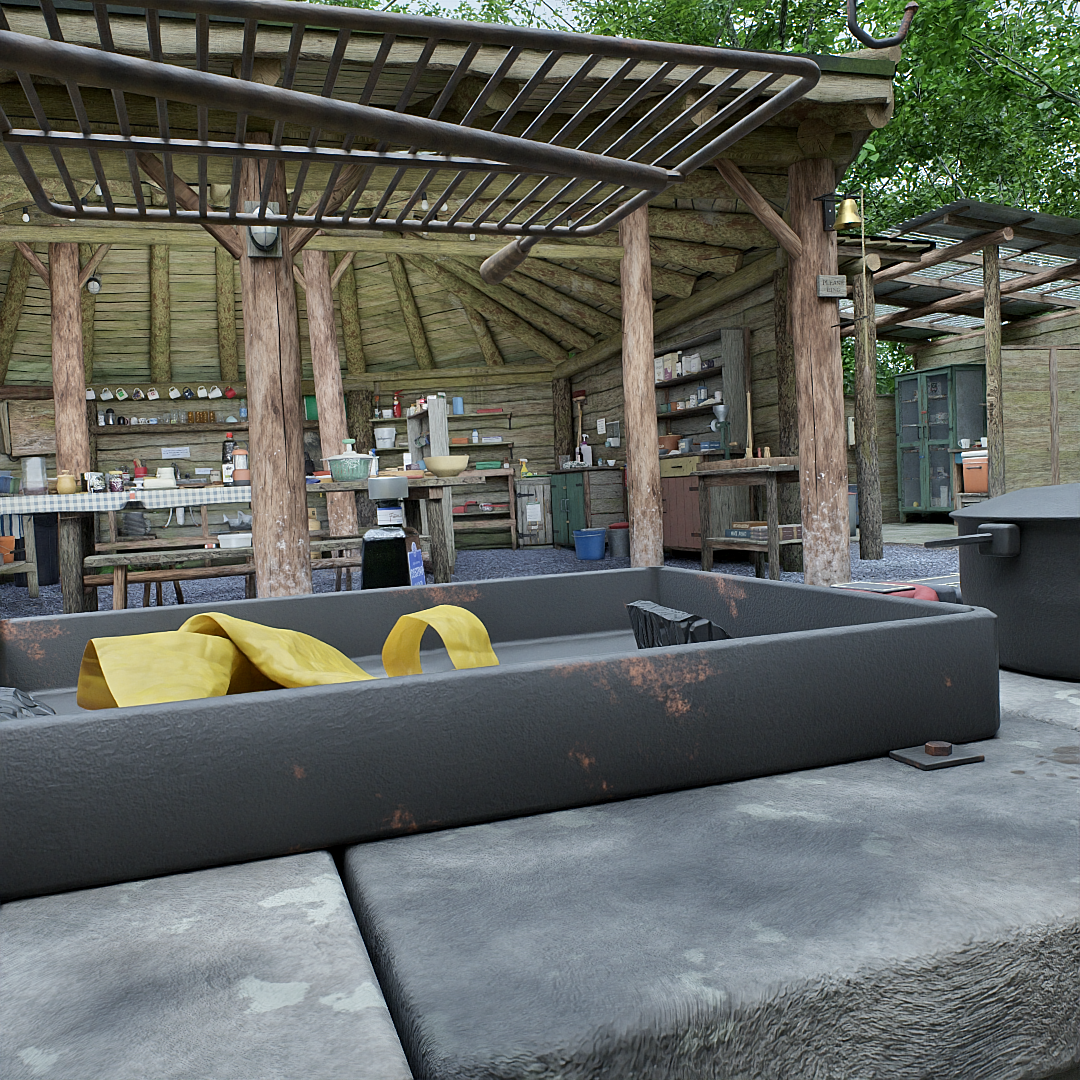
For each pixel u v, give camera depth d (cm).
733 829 44.3
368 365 1104.9
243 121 59.8
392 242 554.7
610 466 955.4
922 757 52.5
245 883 40.9
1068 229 785.9
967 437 1111.5
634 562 613.7
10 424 947.5
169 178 69.5
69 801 40.5
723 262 722.9
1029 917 34.3
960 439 1108.4
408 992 31.8
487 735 46.4
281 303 381.9
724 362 728.6
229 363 1022.7
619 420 974.2
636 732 48.9
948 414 1159.1
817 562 471.3
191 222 79.2
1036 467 795.9
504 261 97.5
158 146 61.4
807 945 33.0
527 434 1103.9
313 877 41.2
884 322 1073.6
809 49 4037.9
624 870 40.2
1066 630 69.3
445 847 43.9
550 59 53.6
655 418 608.0
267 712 43.0
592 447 1046.7
